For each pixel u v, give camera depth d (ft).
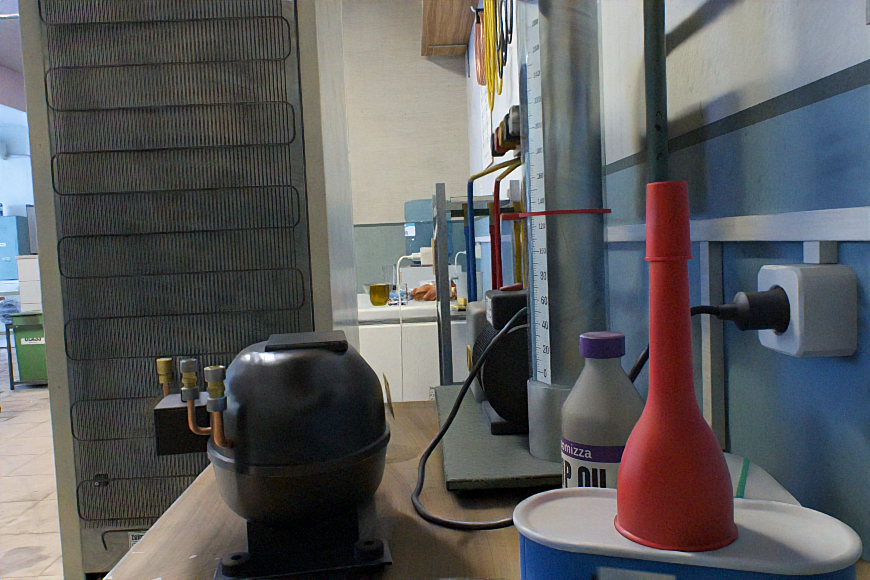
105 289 4.901
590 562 0.709
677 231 0.714
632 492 0.726
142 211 4.812
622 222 3.869
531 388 2.497
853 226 1.743
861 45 1.765
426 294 10.186
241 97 4.760
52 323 4.906
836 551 0.684
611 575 0.703
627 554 0.690
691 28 2.813
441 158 14.124
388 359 9.575
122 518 4.927
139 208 4.872
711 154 2.679
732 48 2.466
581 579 0.714
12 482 11.905
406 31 13.950
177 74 4.763
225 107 4.844
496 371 2.700
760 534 0.729
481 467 2.416
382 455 2.033
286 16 4.817
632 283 3.739
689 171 2.899
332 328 4.960
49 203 4.854
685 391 0.725
